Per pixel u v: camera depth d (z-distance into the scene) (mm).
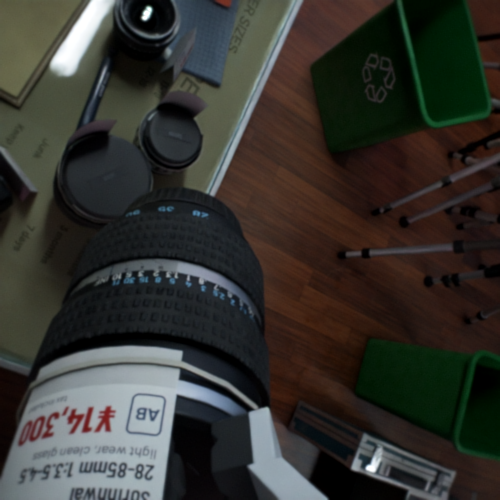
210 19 549
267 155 1625
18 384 1259
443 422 1372
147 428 108
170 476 116
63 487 96
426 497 1573
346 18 1800
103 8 497
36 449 106
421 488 1378
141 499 96
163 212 173
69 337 132
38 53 461
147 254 154
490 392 1665
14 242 453
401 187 1902
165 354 124
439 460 1955
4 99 448
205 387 125
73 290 163
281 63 1662
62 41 473
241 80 569
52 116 472
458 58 1453
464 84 1460
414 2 1367
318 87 1693
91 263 161
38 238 463
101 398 112
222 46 552
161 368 121
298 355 1659
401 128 1397
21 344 453
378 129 1474
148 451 104
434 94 1561
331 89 1630
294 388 1647
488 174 2144
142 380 117
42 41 462
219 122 554
